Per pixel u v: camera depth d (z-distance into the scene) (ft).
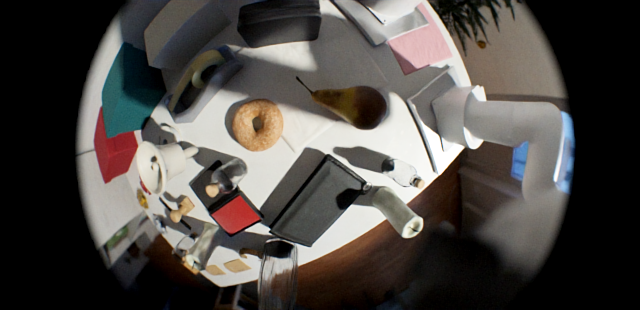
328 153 0.877
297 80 0.773
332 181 0.794
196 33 0.479
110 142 0.295
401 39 0.792
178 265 3.496
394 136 0.917
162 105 0.639
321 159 0.879
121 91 0.230
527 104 0.239
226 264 0.944
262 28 0.514
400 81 0.852
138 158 0.327
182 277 3.676
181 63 0.573
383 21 0.697
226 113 0.748
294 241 0.874
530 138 0.241
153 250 3.149
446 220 4.746
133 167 0.638
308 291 4.459
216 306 2.752
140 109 0.472
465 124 0.662
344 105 0.687
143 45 0.375
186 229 0.837
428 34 0.803
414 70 0.848
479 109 0.571
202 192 0.799
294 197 0.834
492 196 2.679
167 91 0.629
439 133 0.912
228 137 0.776
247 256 0.955
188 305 2.566
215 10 0.427
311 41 0.735
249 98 0.754
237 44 0.671
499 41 0.910
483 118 0.543
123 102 0.280
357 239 4.067
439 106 0.856
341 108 0.705
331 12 0.703
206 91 0.602
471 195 3.779
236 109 0.705
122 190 0.566
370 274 4.664
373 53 0.795
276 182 0.868
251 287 4.077
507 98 1.513
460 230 5.079
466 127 0.667
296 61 0.750
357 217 0.997
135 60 0.293
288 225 0.804
